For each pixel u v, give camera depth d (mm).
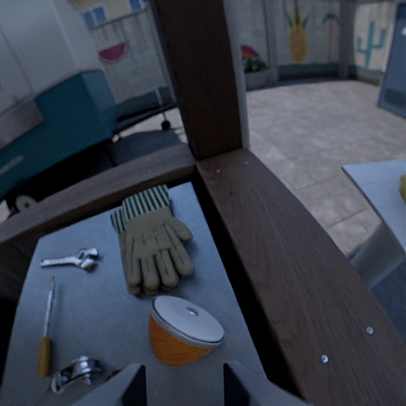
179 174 521
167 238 332
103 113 2204
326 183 1708
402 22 1564
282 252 281
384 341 153
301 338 192
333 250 260
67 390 194
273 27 3872
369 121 2501
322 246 270
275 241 297
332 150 2071
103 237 414
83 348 243
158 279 287
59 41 1312
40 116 1734
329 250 262
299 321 207
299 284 240
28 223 510
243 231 325
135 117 4934
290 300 229
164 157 569
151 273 289
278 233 306
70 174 3233
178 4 246
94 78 2152
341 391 135
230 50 332
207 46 318
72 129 2029
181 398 182
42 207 556
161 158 569
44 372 199
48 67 1444
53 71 1496
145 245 330
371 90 3864
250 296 440
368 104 3077
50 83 1568
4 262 571
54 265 383
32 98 1582
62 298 317
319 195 1623
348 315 191
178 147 597
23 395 181
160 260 304
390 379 122
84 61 1824
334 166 1859
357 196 1508
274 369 395
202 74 360
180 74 350
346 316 192
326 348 174
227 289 280
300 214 322
